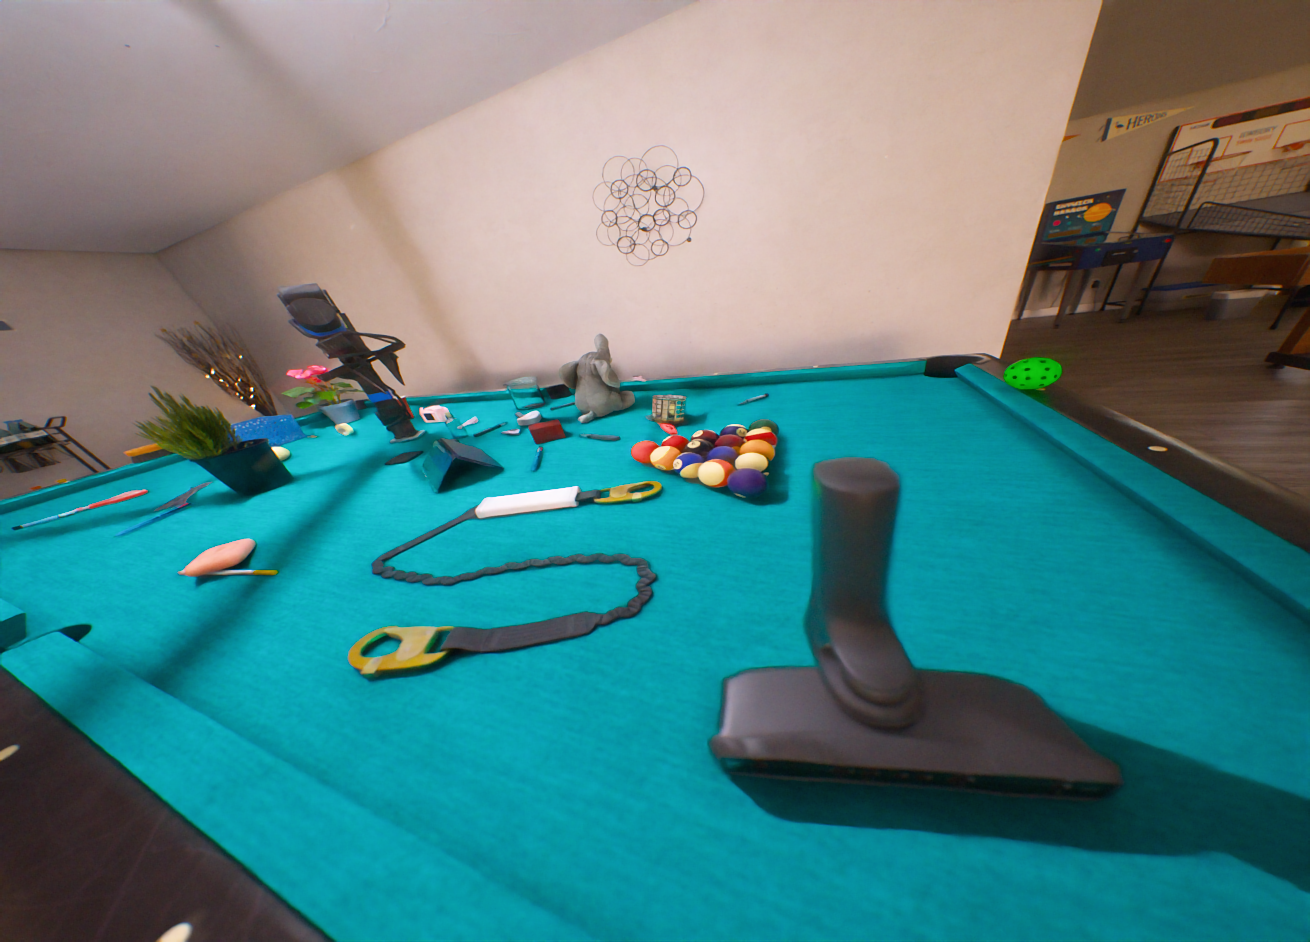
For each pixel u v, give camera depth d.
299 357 3.477
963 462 0.556
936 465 0.560
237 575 0.565
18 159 1.703
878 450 0.632
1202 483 0.386
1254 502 0.351
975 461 0.554
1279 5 2.129
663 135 1.683
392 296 2.710
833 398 0.925
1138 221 3.910
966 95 1.346
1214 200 3.678
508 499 0.629
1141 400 2.047
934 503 0.475
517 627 0.382
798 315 1.942
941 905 0.181
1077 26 1.195
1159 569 0.337
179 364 3.392
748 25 1.412
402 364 3.095
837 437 0.706
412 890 0.190
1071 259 3.636
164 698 0.328
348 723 0.315
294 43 1.314
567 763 0.263
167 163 1.925
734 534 0.477
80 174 1.899
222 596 0.519
